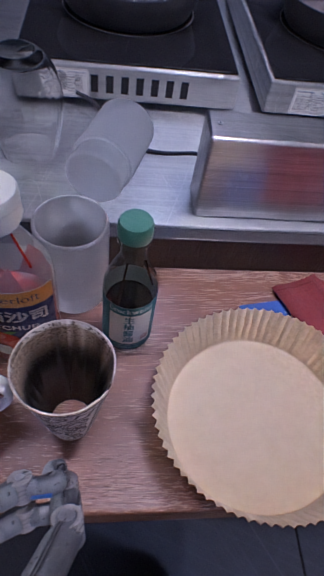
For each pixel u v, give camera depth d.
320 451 0.410
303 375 0.455
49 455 0.383
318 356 0.446
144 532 1.110
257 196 0.486
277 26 0.691
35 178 0.513
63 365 0.375
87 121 0.590
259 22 0.692
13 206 0.287
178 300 0.496
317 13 0.625
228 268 0.533
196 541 1.112
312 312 0.500
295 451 0.408
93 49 0.581
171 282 0.510
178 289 0.505
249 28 0.699
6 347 0.404
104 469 0.382
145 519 0.389
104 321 0.423
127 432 0.403
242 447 0.405
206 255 0.511
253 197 0.487
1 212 0.281
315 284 0.526
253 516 0.357
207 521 1.142
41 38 0.582
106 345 0.336
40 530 1.086
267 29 0.680
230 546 1.115
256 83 0.658
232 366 0.453
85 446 0.391
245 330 0.460
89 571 1.048
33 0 0.644
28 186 0.504
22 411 0.403
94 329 0.337
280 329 0.455
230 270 0.532
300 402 0.437
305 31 0.663
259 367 0.455
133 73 0.577
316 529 1.161
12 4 0.763
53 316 0.387
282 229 0.512
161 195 0.521
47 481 0.246
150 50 0.597
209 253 0.509
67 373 0.384
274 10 0.726
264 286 0.523
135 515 0.370
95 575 1.045
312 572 1.101
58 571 0.204
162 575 1.061
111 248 0.492
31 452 0.383
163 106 0.632
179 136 0.595
